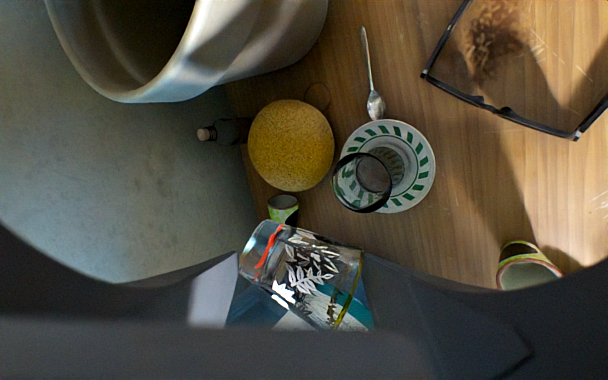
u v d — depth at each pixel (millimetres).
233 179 447
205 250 389
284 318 228
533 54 227
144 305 53
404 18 273
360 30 295
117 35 270
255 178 443
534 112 236
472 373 56
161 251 336
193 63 169
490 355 51
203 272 83
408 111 293
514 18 228
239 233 447
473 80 255
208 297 90
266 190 436
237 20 164
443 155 285
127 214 307
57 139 260
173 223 352
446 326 65
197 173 390
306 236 131
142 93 188
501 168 260
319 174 330
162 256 336
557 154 235
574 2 206
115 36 268
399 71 288
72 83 275
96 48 253
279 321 224
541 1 216
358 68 310
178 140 370
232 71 226
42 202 247
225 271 108
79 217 269
